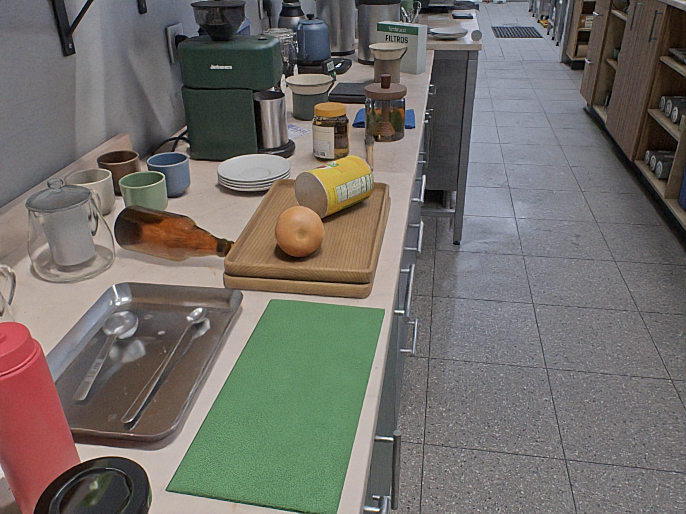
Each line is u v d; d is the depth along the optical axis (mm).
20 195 936
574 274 2571
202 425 574
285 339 687
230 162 1125
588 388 1945
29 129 947
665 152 3331
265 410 587
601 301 2386
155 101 1355
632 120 3488
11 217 888
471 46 2363
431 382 1982
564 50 6323
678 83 3209
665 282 2503
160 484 517
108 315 741
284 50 1713
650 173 3260
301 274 765
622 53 3773
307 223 776
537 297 2419
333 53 2276
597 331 2213
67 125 1042
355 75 1989
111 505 258
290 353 664
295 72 1857
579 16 5800
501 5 10787
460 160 2616
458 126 2972
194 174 1163
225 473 520
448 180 3118
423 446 1742
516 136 4230
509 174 3598
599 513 1536
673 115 3054
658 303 2368
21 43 918
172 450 550
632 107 3504
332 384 619
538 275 2569
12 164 914
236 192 1081
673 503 1559
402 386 1967
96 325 719
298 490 504
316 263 796
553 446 1733
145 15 1287
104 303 744
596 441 1747
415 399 1912
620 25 4186
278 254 819
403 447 1738
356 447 550
